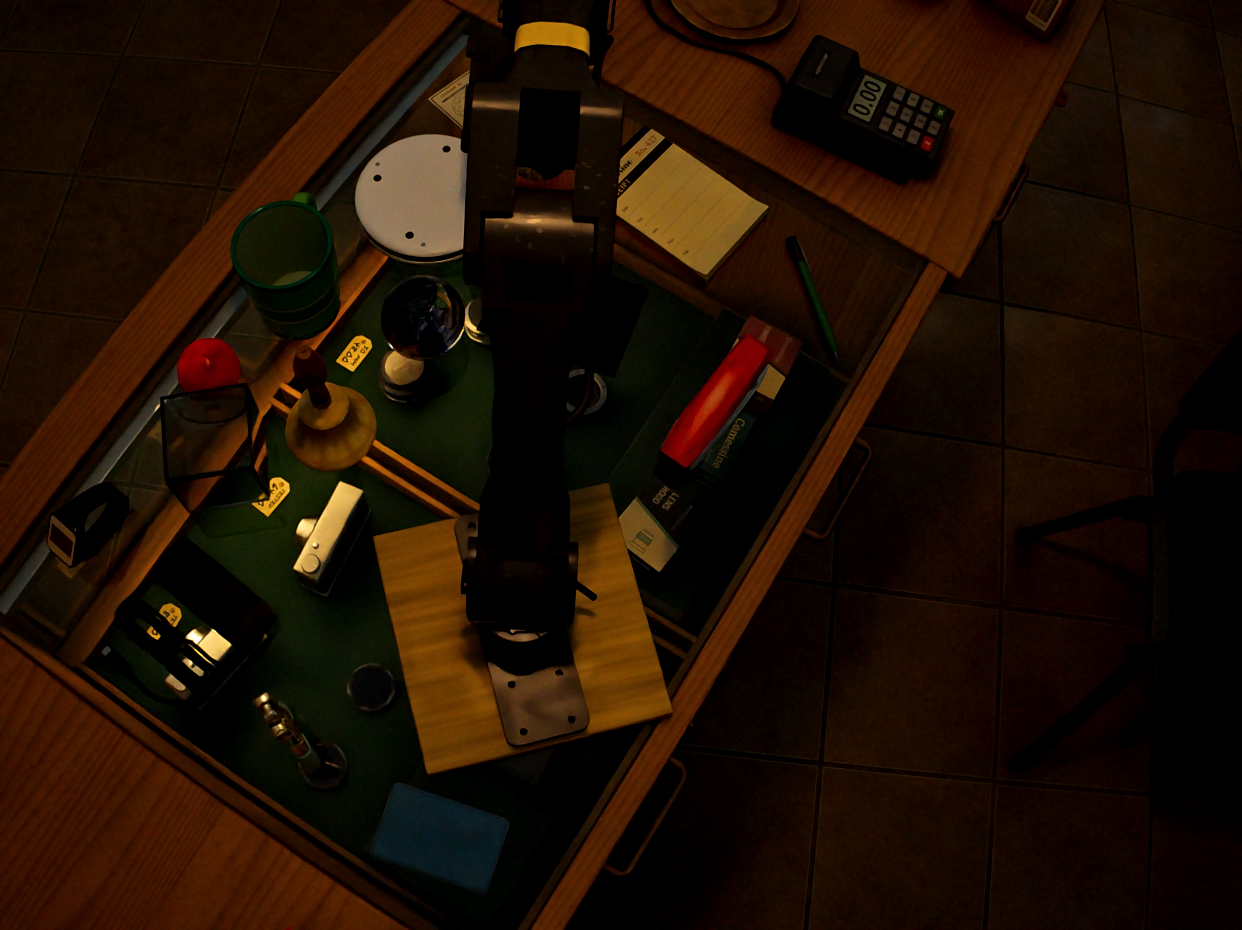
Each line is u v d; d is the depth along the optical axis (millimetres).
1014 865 1877
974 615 2015
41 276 2072
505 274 713
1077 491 2111
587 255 708
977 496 2089
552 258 708
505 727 953
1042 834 1898
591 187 692
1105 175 2362
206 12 2302
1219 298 2289
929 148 1145
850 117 1152
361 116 1159
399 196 1100
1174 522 1575
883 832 1879
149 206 2138
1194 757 1527
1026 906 1856
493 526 835
